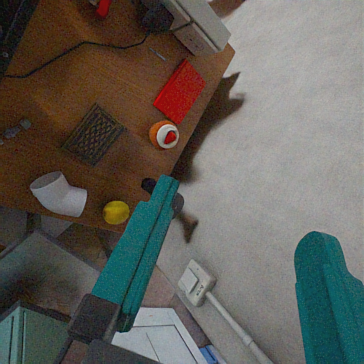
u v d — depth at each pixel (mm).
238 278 469
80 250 1595
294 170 463
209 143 684
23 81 413
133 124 553
